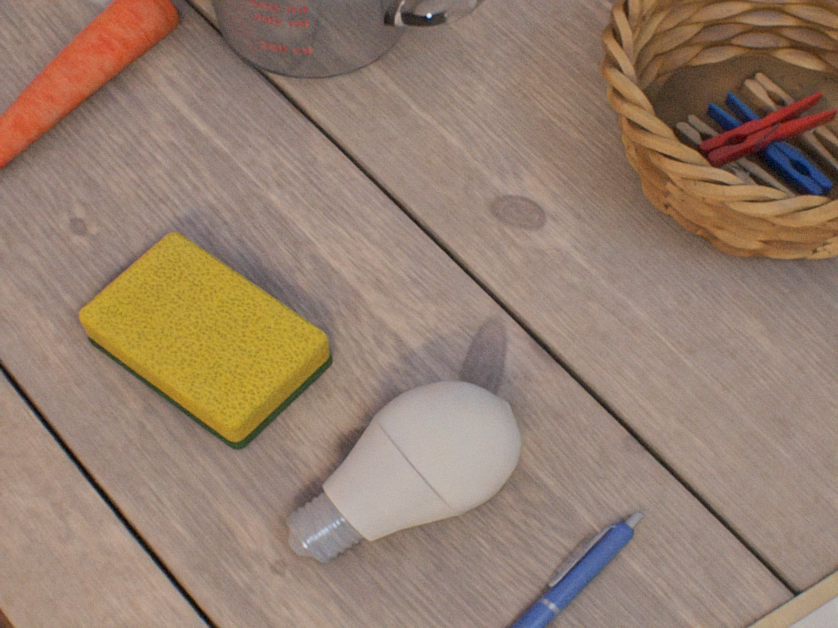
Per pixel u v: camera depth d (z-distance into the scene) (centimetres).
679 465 61.2
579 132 69.5
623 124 60.3
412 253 66.2
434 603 58.2
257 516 60.0
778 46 69.9
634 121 59.6
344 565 59.0
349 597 58.3
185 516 60.0
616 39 61.8
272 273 65.7
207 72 71.2
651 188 64.8
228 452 61.4
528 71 71.3
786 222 57.7
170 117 69.9
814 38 69.1
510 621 57.8
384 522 56.8
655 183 63.2
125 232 66.7
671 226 66.9
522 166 68.5
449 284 65.4
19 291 65.2
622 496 60.5
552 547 59.4
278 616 57.9
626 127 59.9
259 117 69.9
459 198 67.6
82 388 62.8
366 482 56.4
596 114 70.0
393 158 68.7
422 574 58.8
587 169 68.5
